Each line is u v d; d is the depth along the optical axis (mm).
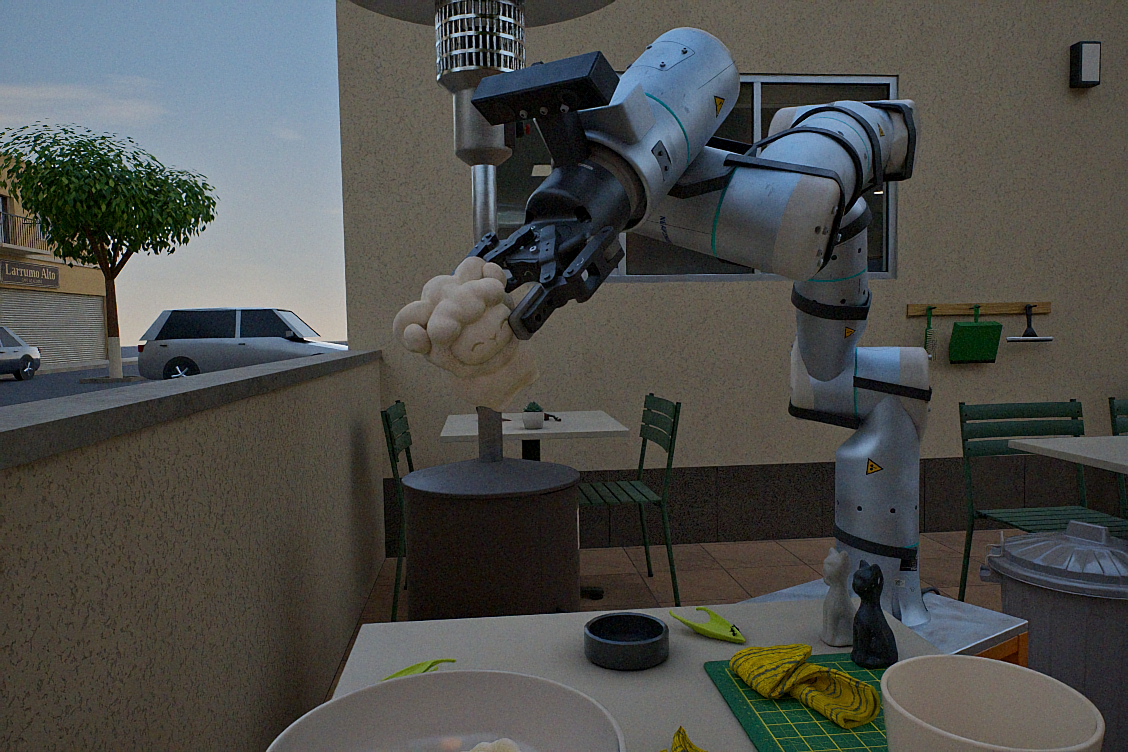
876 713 772
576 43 3952
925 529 4269
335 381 2789
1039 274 4262
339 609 2758
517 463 1963
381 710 630
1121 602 1878
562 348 4032
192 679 1395
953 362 4192
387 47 3864
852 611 963
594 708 590
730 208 732
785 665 823
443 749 639
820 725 765
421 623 1059
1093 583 1896
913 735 541
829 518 4212
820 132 826
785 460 4182
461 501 1786
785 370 4154
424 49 3882
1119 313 4321
